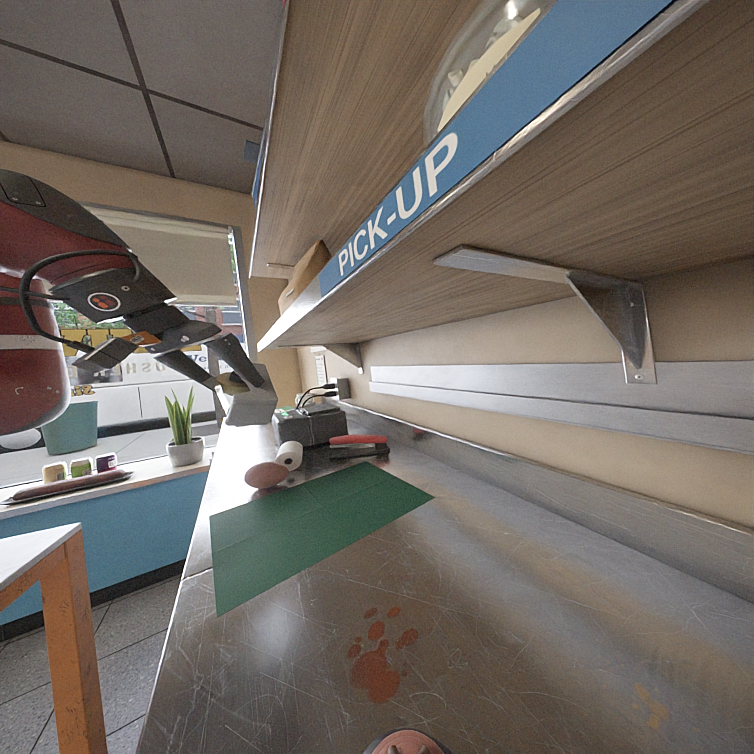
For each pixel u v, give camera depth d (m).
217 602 0.257
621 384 0.285
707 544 0.237
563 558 0.279
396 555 0.301
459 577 0.265
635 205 0.111
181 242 1.492
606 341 0.296
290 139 0.346
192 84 1.027
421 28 0.239
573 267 0.194
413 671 0.189
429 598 0.245
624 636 0.201
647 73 0.056
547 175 0.087
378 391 0.761
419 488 0.447
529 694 0.172
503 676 0.182
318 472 0.544
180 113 1.138
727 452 0.230
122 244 0.281
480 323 0.443
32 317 0.239
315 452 0.666
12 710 0.731
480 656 0.195
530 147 0.074
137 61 0.938
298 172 0.407
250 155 0.577
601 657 0.189
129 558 1.082
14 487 1.130
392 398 0.728
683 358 0.247
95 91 1.025
